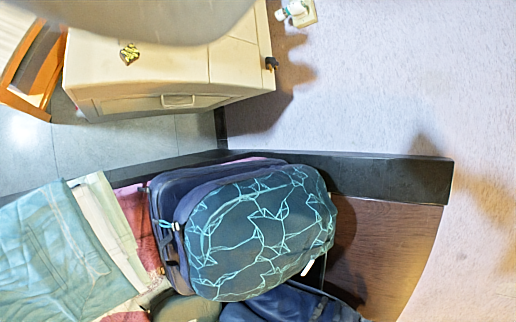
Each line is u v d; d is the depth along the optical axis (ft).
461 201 0.926
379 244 1.367
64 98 1.496
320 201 1.133
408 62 1.080
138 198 1.138
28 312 0.294
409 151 1.261
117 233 0.940
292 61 1.929
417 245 1.119
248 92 1.718
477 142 0.771
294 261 0.967
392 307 1.278
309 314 1.227
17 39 0.368
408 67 1.095
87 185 0.766
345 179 1.478
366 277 1.480
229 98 1.942
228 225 0.804
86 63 0.628
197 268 0.751
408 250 1.178
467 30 0.579
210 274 0.756
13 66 0.427
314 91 1.832
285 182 1.059
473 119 0.768
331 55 1.584
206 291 0.752
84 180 0.805
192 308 1.190
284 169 1.239
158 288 1.180
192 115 2.981
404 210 1.188
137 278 0.935
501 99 0.533
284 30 1.884
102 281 0.729
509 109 0.495
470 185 0.855
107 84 0.772
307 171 1.275
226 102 2.162
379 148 1.466
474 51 0.601
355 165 1.395
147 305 1.092
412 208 1.139
